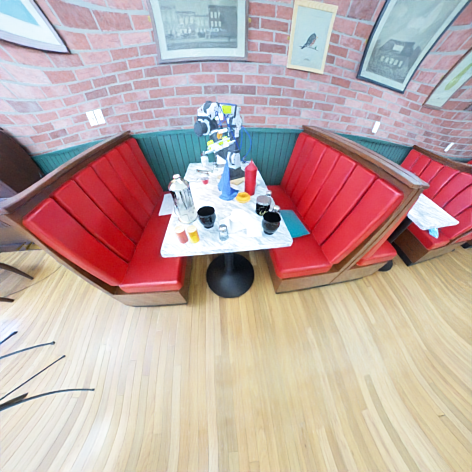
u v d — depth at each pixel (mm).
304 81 1024
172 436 598
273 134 1319
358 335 994
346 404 694
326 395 748
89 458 535
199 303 1186
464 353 809
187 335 1015
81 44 670
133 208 1029
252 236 707
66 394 664
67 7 599
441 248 1200
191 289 1268
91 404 648
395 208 594
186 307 1158
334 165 918
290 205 1403
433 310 1042
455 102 1113
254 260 1493
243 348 968
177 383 805
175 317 1100
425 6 721
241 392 788
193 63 879
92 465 525
